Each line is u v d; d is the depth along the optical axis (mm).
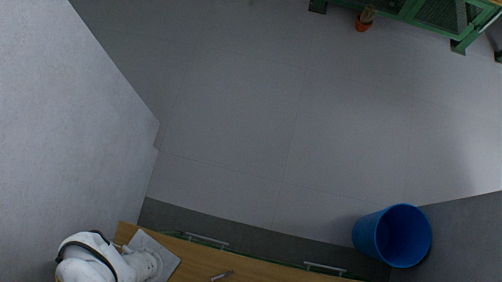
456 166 1971
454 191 1921
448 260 1245
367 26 2154
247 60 2192
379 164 1979
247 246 1838
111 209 1472
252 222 1880
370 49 2227
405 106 2097
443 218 1389
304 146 2015
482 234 1068
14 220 793
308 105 2096
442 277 1247
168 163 1983
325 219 1883
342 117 2072
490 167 1966
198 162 1986
